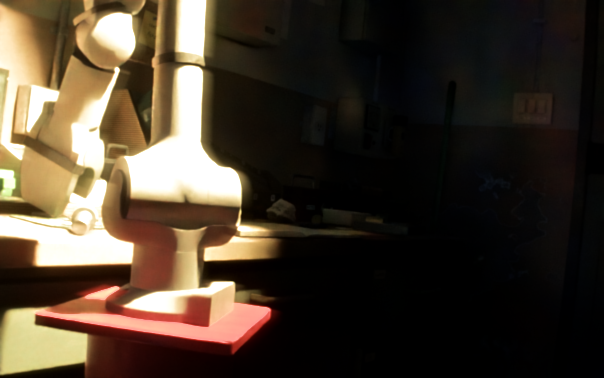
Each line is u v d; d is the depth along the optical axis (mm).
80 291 705
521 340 2169
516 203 2208
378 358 1288
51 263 652
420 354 1453
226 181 605
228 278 905
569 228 2101
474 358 2259
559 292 2107
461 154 2331
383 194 2232
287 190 1618
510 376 2182
